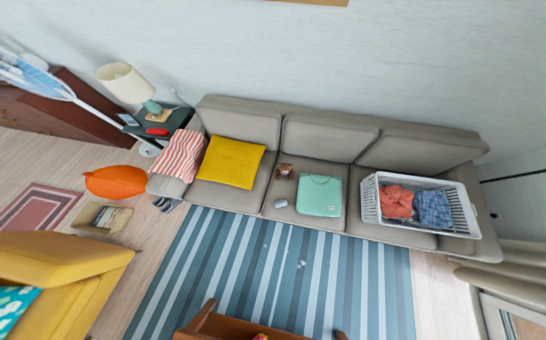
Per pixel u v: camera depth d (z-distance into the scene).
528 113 0.815
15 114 1.283
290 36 0.691
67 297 0.848
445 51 0.634
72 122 1.262
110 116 1.500
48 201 1.493
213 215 1.434
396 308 1.139
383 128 0.930
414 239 0.969
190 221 1.410
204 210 1.454
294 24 0.646
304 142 1.025
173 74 1.035
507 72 0.661
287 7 0.599
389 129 0.882
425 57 0.667
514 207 1.072
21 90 1.023
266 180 1.165
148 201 1.497
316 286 1.198
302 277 1.223
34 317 0.812
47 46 1.016
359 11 0.571
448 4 0.513
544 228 0.931
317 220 1.019
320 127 0.904
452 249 0.904
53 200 1.497
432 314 1.129
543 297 0.806
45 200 1.497
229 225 1.395
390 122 0.951
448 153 0.869
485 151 0.840
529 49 0.579
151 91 1.025
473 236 0.799
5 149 1.762
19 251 0.826
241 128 1.033
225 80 0.998
